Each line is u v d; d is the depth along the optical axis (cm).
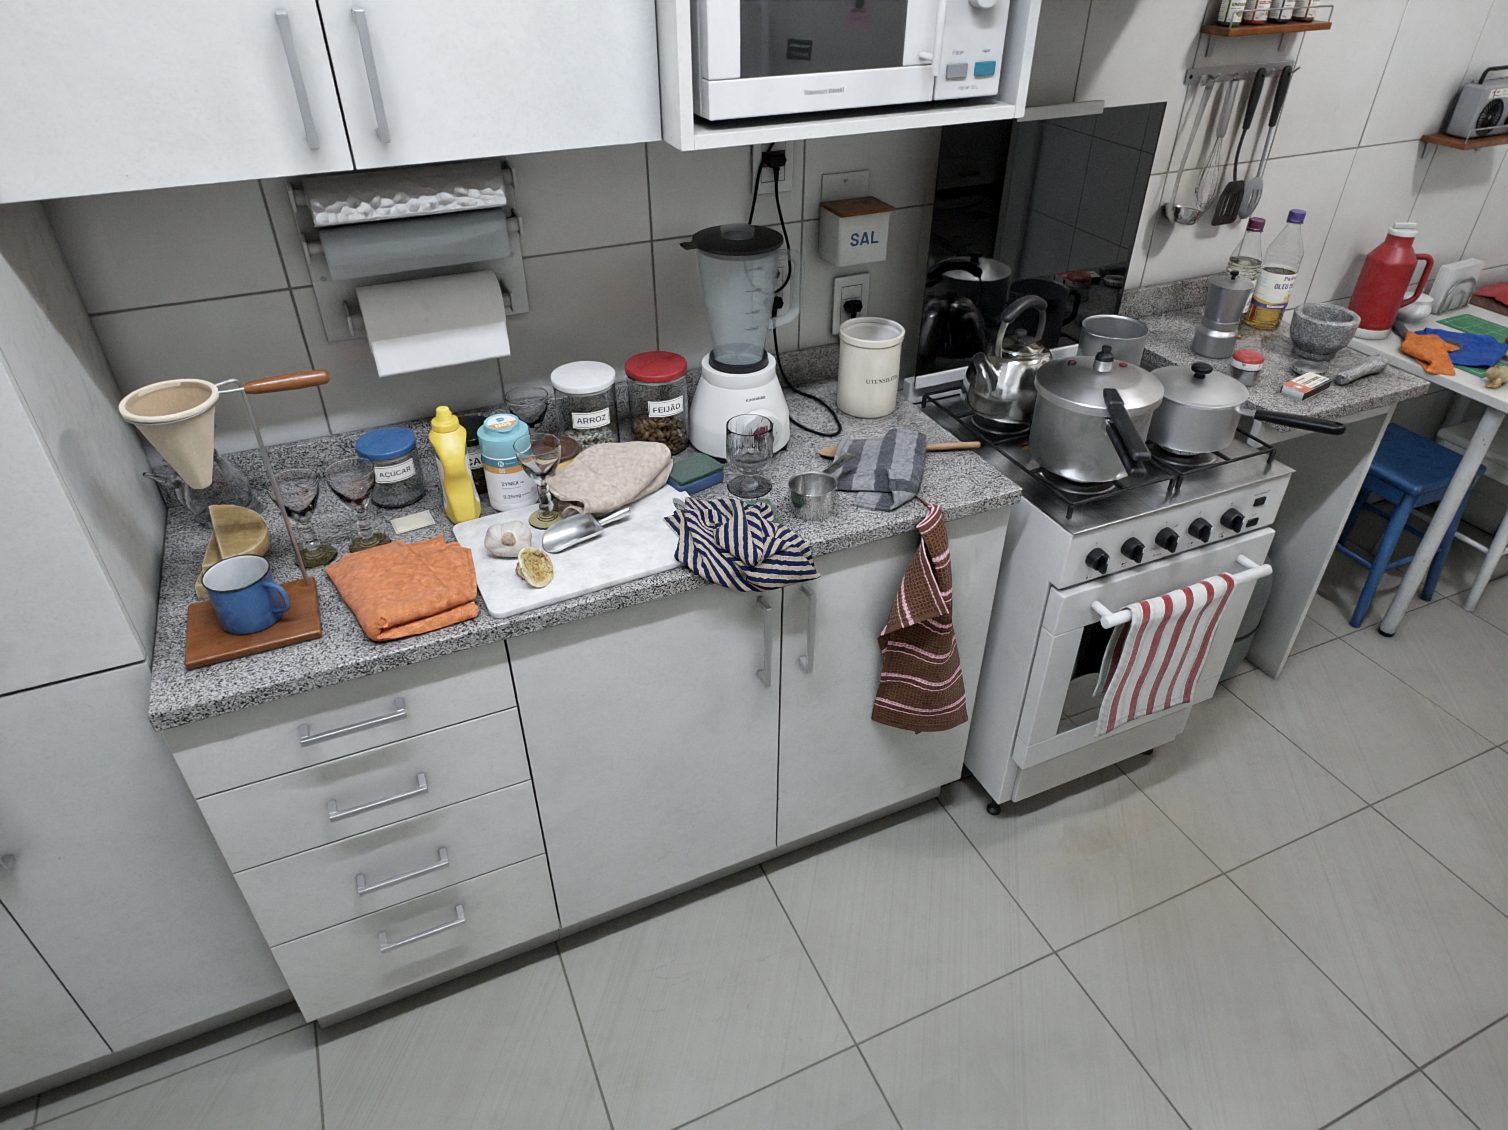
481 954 174.6
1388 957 188.6
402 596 134.4
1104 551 168.3
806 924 194.4
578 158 159.1
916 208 190.9
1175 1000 181.3
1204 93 202.4
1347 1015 178.9
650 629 149.6
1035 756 195.9
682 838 180.9
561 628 142.3
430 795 149.1
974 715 208.3
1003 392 186.1
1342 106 223.5
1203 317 209.2
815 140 174.5
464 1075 169.7
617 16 119.9
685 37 117.9
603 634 146.2
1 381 103.1
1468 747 234.3
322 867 147.8
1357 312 250.7
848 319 197.1
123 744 131.7
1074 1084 168.6
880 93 133.2
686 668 157.4
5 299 108.3
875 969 186.4
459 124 119.0
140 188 109.0
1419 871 205.0
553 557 146.2
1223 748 233.9
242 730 129.0
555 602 138.6
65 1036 154.9
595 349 178.5
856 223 177.1
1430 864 206.4
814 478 160.2
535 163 156.7
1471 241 271.1
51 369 118.2
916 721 182.3
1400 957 188.6
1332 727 239.8
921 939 191.7
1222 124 207.4
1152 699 189.4
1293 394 193.7
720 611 153.8
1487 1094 167.3
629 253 171.4
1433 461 259.3
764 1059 172.1
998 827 214.3
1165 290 228.4
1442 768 228.8
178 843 144.1
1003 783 204.2
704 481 163.6
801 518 156.7
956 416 191.9
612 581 141.5
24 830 132.4
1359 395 195.2
